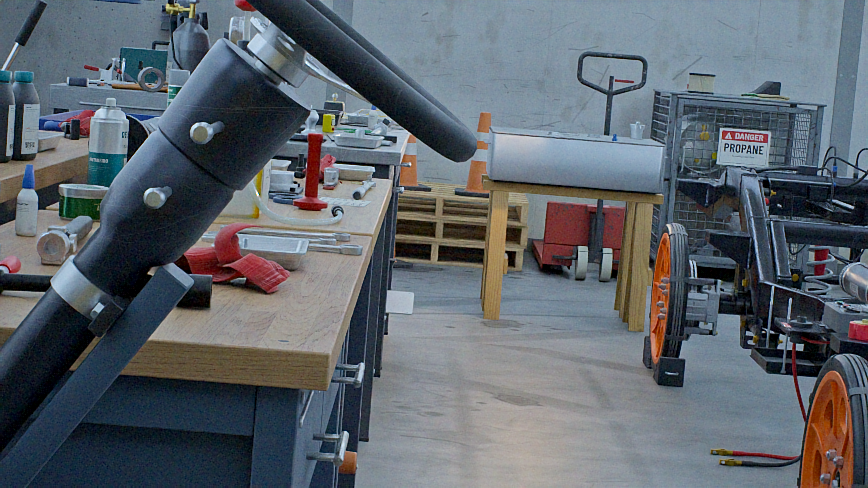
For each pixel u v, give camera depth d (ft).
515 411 20.484
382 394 20.837
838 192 24.248
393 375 22.088
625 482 17.458
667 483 17.561
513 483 17.043
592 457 18.438
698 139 34.727
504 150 27.257
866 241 22.484
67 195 9.792
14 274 7.034
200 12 34.014
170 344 6.328
